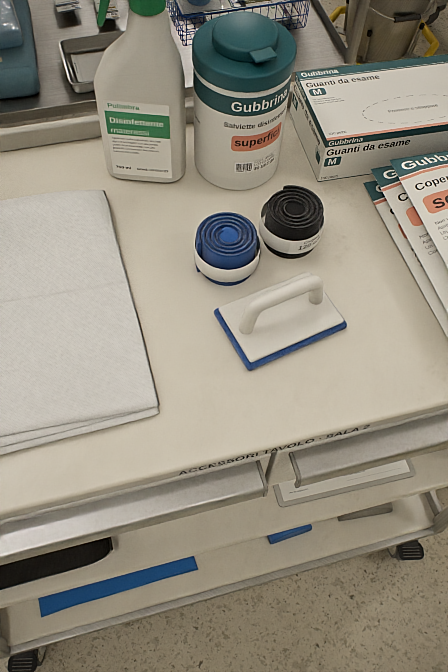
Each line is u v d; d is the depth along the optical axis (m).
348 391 0.636
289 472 0.687
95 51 1.862
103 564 0.926
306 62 1.877
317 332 0.655
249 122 0.684
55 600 1.197
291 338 0.648
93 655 1.308
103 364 0.628
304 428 0.613
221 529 0.959
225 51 0.640
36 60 1.792
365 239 0.741
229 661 1.312
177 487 0.607
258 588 1.388
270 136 0.715
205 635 1.335
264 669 1.307
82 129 0.793
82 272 0.683
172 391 0.628
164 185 0.773
